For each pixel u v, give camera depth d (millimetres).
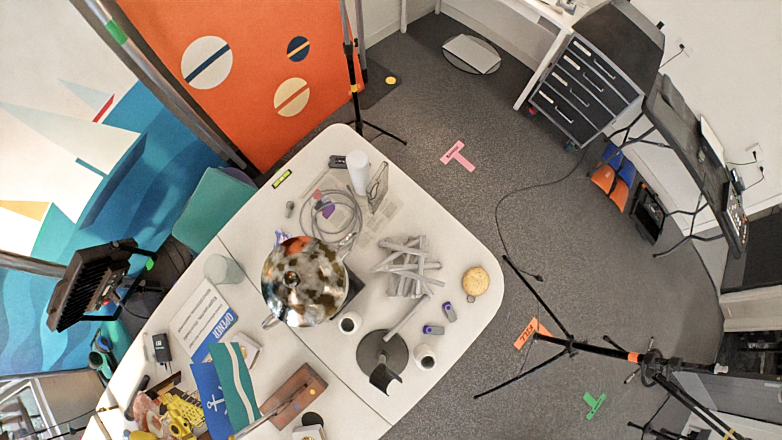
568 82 1215
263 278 365
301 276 345
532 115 1668
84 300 473
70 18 227
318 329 605
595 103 1168
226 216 867
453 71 1743
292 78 1217
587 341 1256
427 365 559
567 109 1357
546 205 1502
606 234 1464
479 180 1530
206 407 315
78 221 628
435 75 1727
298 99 1343
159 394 457
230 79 963
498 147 1590
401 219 674
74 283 406
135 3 432
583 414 1178
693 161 801
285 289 343
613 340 1292
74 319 451
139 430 413
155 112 724
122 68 498
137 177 818
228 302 613
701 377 879
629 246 1446
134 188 833
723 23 381
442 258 652
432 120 1626
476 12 1728
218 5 688
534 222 1473
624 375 1227
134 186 828
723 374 669
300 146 1567
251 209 675
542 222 1474
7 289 314
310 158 713
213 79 899
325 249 377
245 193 889
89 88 428
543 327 1323
